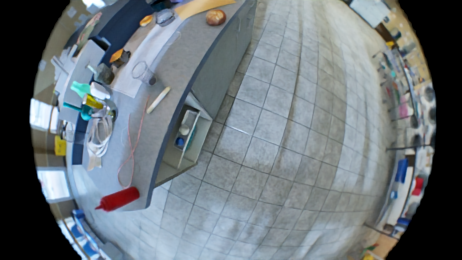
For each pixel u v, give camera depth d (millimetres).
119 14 291
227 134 1282
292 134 1284
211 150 1252
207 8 481
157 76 412
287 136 1280
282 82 1392
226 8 489
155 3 433
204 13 481
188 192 1167
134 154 359
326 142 1266
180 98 396
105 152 354
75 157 280
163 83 406
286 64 1442
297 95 1365
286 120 1311
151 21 478
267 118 1313
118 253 705
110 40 346
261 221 1107
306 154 1244
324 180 1181
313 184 1178
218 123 1301
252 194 1171
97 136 365
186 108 843
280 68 1427
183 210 1123
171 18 438
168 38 446
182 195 1158
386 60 1182
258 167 1224
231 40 737
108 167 343
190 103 730
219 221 1107
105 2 406
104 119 360
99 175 331
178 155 786
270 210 1133
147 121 381
